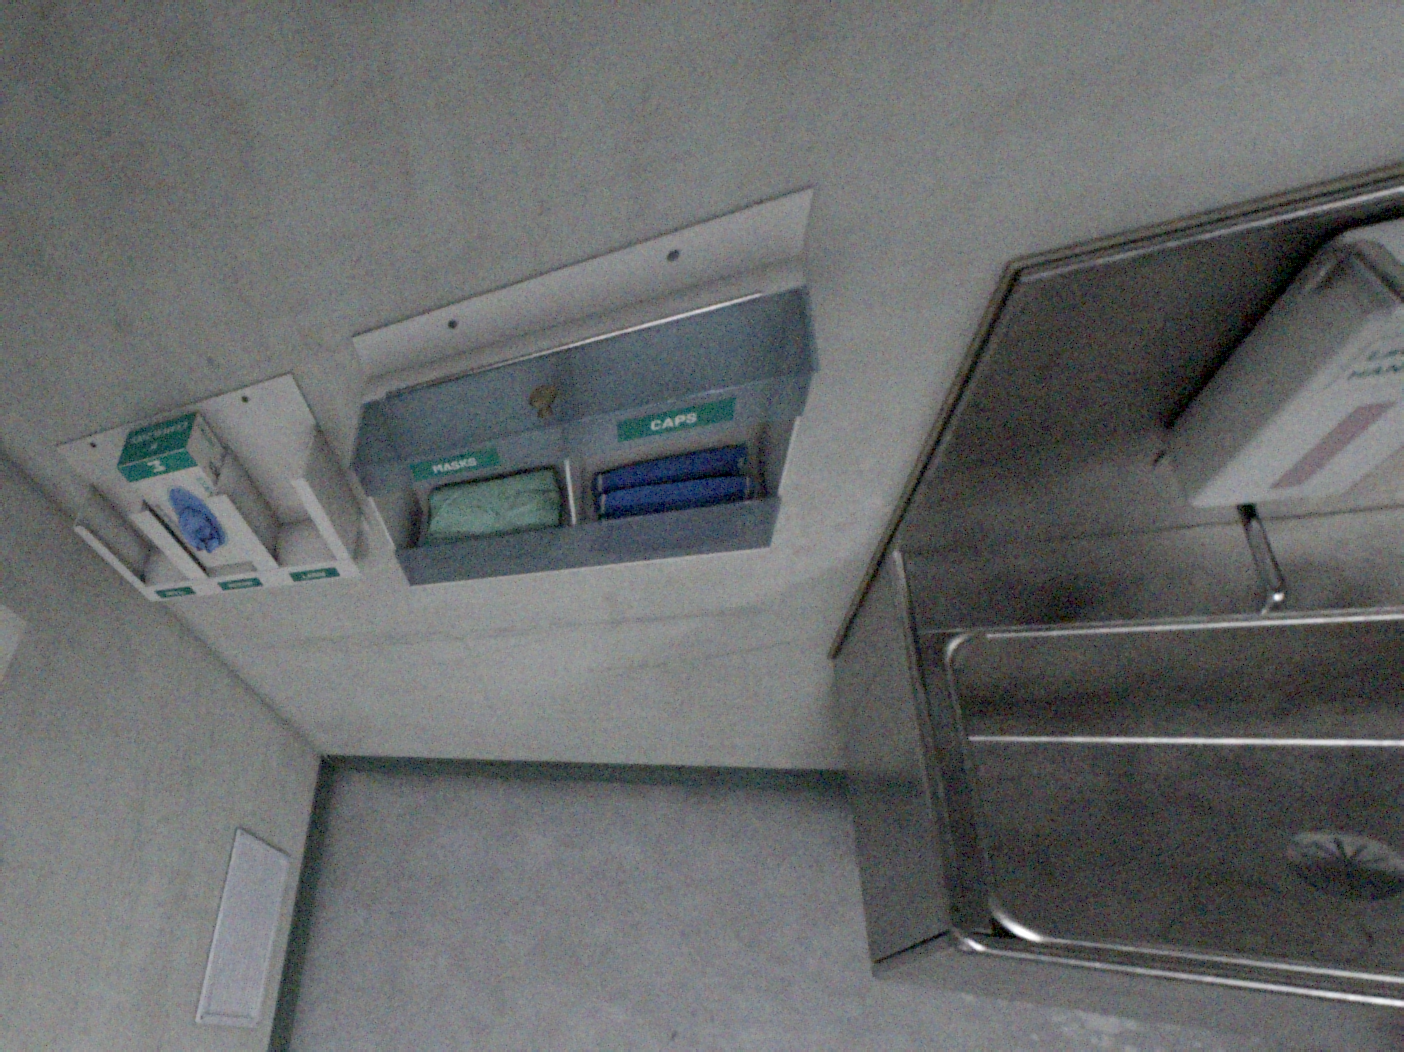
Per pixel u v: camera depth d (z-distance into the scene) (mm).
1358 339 455
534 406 614
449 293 668
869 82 468
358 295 690
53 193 661
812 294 599
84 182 645
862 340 625
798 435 729
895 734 809
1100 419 624
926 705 748
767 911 1470
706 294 598
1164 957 597
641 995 1517
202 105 566
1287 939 722
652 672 1235
